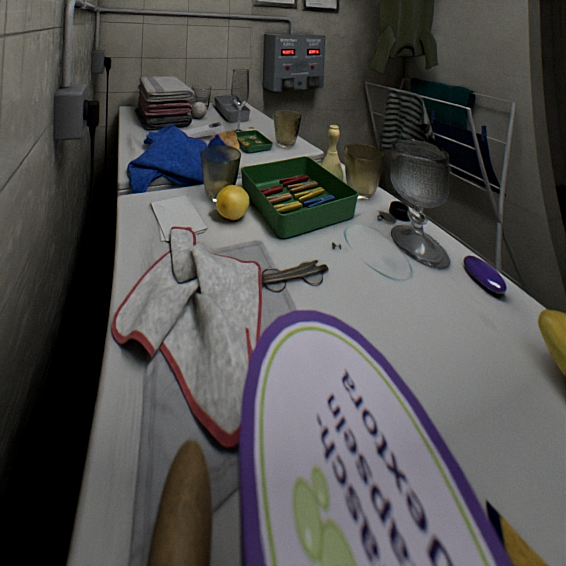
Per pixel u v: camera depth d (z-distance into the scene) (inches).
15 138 10.92
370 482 6.86
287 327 8.89
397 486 6.90
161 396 10.67
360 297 14.14
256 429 7.16
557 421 11.90
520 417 11.68
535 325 14.48
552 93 85.15
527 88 48.75
